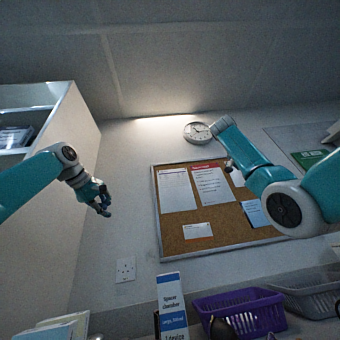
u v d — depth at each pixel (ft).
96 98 3.639
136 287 1.903
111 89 3.517
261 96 4.345
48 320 0.961
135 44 2.883
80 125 2.679
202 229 2.313
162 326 1.158
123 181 2.901
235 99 4.291
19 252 1.269
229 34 2.983
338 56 3.708
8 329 1.113
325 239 2.267
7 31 2.465
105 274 1.985
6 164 1.673
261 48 3.286
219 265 2.054
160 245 2.157
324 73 4.041
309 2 2.766
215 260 2.091
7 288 1.140
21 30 2.480
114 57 3.004
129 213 2.505
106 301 1.819
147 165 3.153
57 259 1.704
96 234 2.296
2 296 1.100
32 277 1.362
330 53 3.615
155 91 3.724
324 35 3.266
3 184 0.661
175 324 1.157
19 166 0.759
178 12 2.605
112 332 1.617
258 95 4.300
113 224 2.391
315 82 4.234
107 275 1.979
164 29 2.753
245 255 2.130
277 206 0.753
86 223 2.399
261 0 2.642
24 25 2.445
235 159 1.112
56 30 2.544
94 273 1.992
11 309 1.150
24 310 1.251
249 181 0.996
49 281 1.551
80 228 2.265
